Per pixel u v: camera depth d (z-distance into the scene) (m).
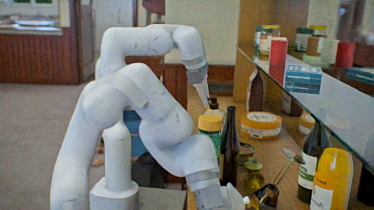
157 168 2.852
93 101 0.695
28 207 2.591
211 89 2.368
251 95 1.818
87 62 6.748
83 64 6.400
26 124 4.281
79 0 6.081
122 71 0.715
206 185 0.772
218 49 2.717
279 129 1.543
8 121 4.365
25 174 3.072
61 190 0.729
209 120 1.004
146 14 3.074
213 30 2.680
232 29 2.676
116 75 0.710
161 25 1.093
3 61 6.192
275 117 1.581
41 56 6.168
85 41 6.529
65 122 4.391
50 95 5.588
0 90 5.794
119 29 0.991
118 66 0.998
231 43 2.704
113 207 1.086
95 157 3.444
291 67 1.117
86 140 0.840
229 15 2.649
